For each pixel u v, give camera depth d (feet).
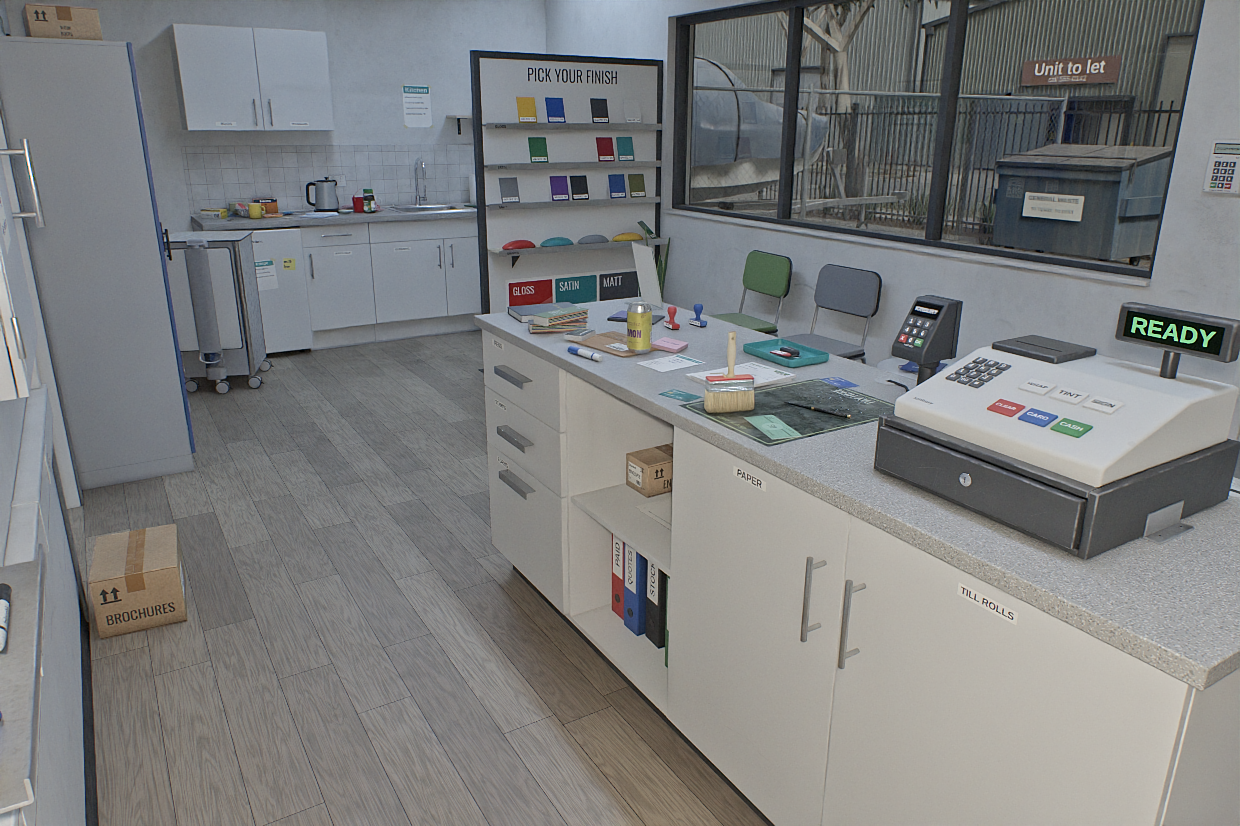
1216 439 4.502
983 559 4.040
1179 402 4.254
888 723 4.815
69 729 5.988
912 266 13.433
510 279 17.578
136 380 12.064
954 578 4.261
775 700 5.684
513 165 16.763
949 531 4.316
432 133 21.346
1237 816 4.118
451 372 17.886
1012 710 4.089
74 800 5.574
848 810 5.226
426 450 13.631
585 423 7.922
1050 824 4.008
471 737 7.280
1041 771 4.004
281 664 8.239
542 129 16.885
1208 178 9.646
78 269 11.355
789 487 5.224
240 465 12.986
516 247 16.944
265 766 6.936
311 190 20.185
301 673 8.107
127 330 11.843
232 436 14.175
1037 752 4.007
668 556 6.937
